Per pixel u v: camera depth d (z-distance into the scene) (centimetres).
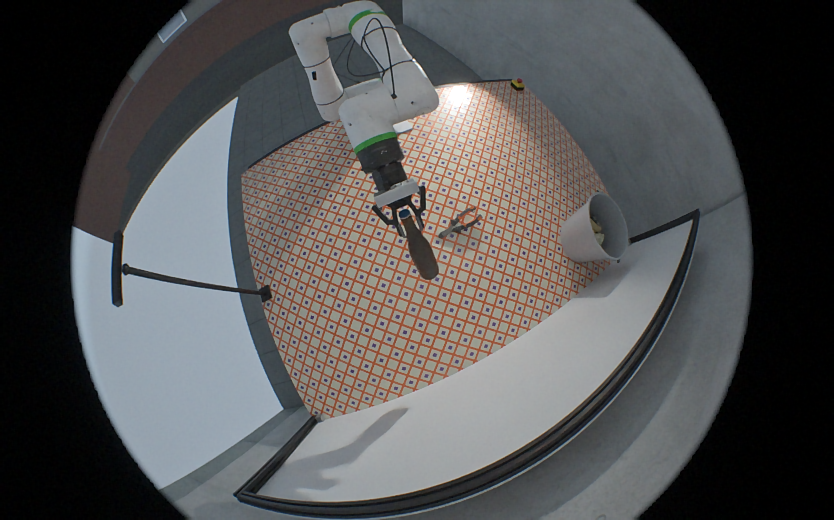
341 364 76.0
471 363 76.2
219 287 51.4
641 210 108.2
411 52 233.3
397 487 25.0
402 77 37.8
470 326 78.8
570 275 82.0
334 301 80.4
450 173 90.0
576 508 10.0
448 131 94.6
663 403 15.0
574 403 26.8
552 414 28.1
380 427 53.5
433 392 66.6
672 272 31.2
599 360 32.7
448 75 219.6
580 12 41.4
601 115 104.7
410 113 42.6
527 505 18.0
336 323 78.9
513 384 47.4
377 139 41.5
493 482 18.6
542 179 90.5
